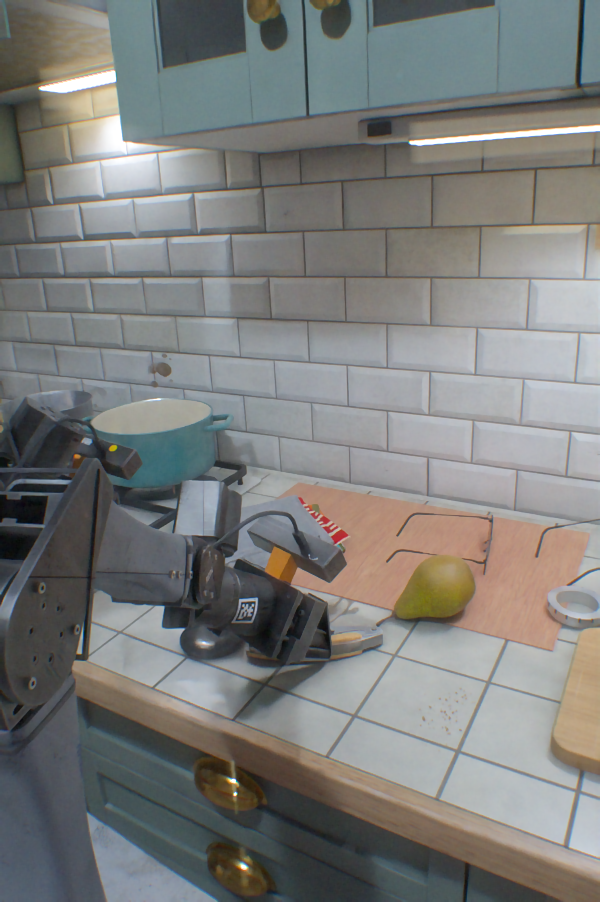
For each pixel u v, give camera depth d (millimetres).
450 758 600
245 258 1165
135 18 758
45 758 306
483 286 977
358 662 738
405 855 644
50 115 1279
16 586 280
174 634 805
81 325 1425
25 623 281
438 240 988
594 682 659
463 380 1041
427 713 657
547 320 947
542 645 746
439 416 1084
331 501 1149
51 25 828
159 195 1217
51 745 311
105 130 1225
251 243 1149
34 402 690
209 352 1276
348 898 713
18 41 889
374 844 661
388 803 562
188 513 620
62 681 312
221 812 765
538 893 564
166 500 1174
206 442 1156
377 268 1050
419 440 1113
